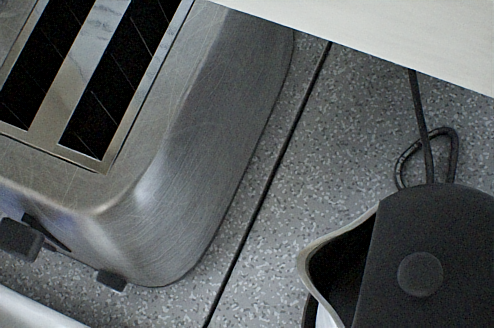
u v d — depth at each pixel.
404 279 0.448
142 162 0.543
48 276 0.729
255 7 0.143
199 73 0.560
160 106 0.553
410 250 0.471
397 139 0.725
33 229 0.570
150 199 0.558
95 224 0.548
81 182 0.544
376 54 0.140
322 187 0.721
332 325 0.497
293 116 0.743
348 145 0.729
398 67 0.744
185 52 0.562
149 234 0.588
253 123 0.693
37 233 0.568
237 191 0.729
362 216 0.492
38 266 0.732
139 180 0.542
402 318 0.461
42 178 0.549
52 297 0.722
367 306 0.469
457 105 0.727
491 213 0.474
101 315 0.712
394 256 0.473
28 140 0.557
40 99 0.628
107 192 0.540
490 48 0.122
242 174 0.728
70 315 0.716
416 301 0.462
